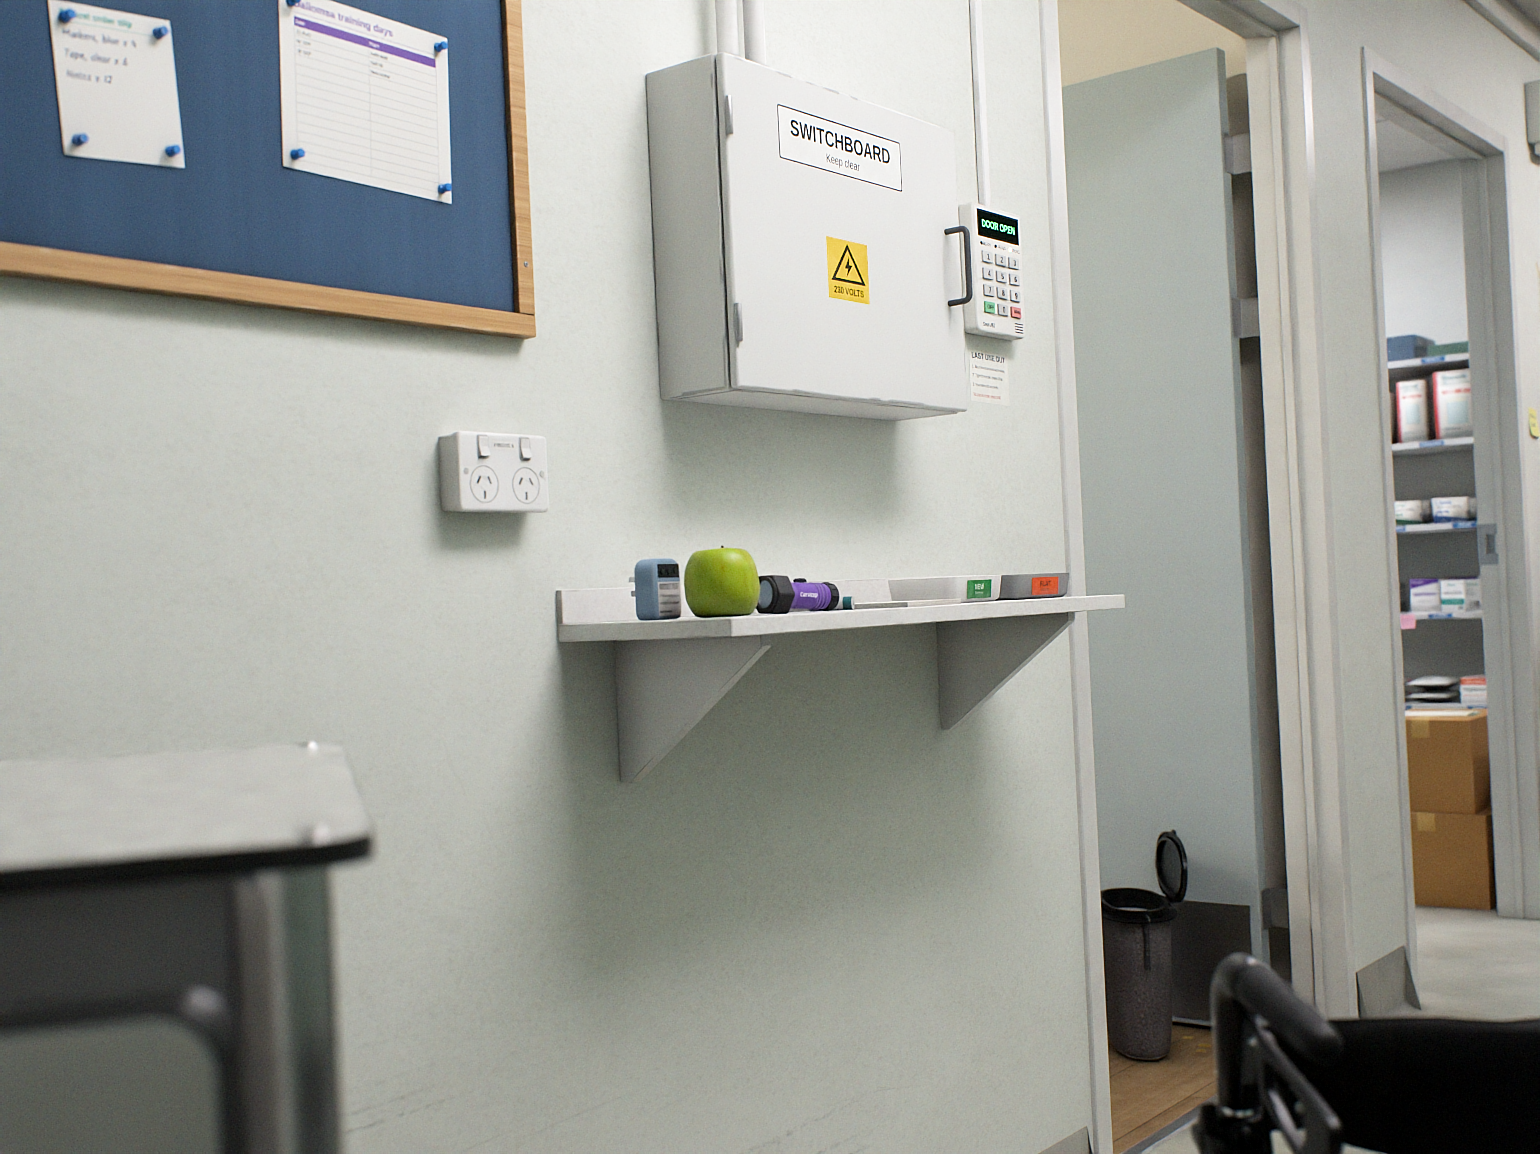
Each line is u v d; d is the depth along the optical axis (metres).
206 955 0.559
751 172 1.826
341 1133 0.570
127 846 0.562
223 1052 0.467
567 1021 1.713
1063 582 2.197
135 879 0.539
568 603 1.728
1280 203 3.414
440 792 1.597
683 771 1.866
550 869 1.704
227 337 1.438
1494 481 4.533
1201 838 3.545
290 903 0.561
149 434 1.377
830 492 2.101
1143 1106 3.054
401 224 1.576
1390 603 3.675
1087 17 3.829
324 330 1.517
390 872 1.548
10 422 1.287
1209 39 3.649
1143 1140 2.862
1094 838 2.576
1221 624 3.507
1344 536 3.483
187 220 1.401
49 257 1.297
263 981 0.558
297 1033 0.560
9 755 1.275
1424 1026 1.043
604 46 1.818
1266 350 3.449
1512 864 4.533
